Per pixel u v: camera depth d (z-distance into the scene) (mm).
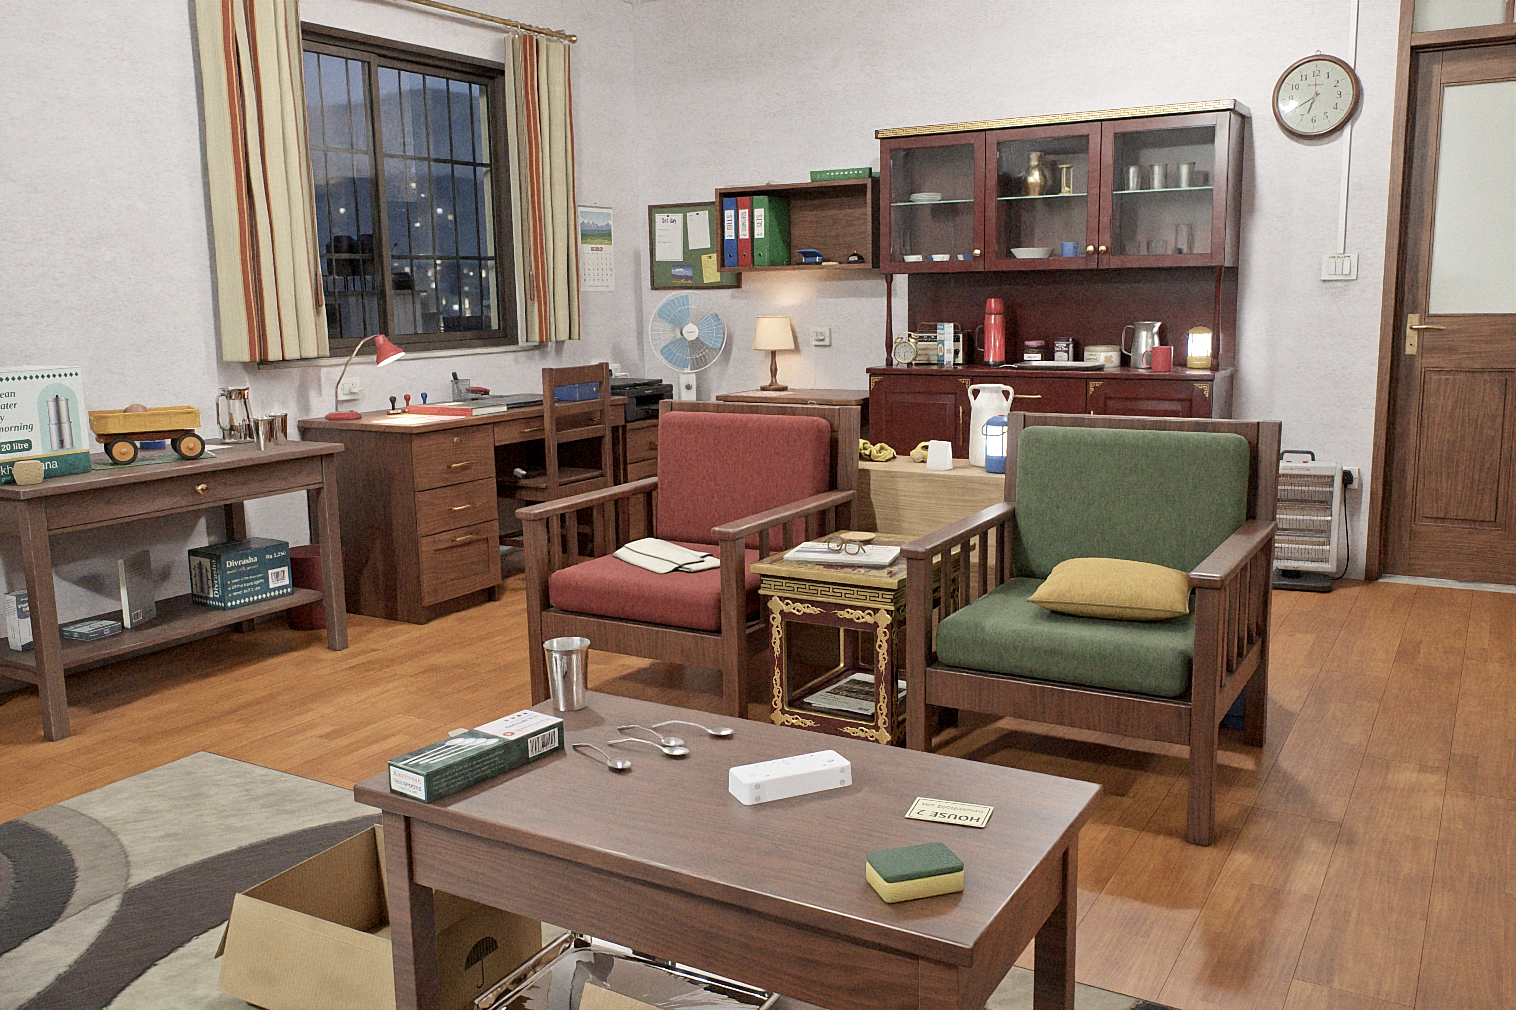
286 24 4521
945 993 1327
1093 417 3431
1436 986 2191
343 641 4400
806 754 1724
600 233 6400
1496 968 2244
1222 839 2782
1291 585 4977
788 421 3799
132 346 4275
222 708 3794
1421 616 4574
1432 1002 2143
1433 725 3463
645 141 6589
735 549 3258
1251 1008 2135
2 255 3888
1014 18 5520
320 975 2036
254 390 4703
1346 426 5092
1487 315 4879
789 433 3790
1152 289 5371
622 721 1959
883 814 1597
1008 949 1481
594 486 5357
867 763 1768
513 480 5219
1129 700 2789
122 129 4192
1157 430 3348
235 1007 2180
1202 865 2660
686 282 6578
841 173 6051
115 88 4162
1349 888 2548
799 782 1660
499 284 6042
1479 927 2386
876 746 1833
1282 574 5084
